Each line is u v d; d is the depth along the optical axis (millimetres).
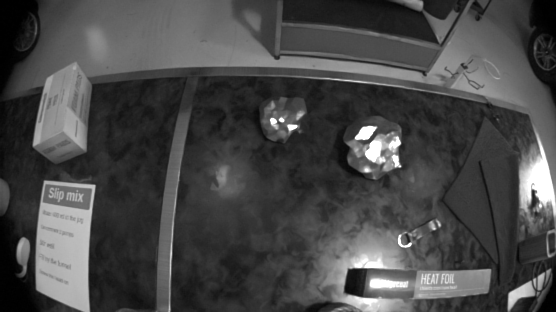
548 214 521
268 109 536
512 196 527
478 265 464
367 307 432
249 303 427
